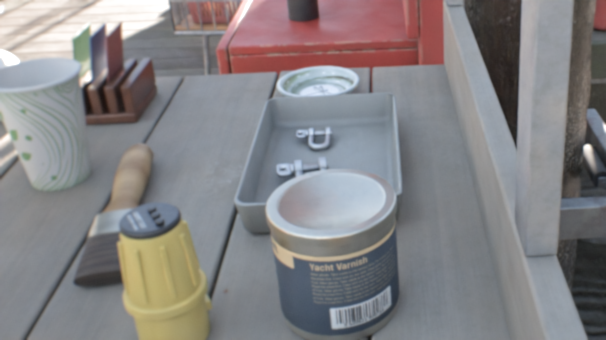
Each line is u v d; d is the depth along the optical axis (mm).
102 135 798
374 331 513
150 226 464
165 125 818
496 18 2209
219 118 833
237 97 886
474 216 647
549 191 423
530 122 405
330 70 909
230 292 557
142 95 844
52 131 666
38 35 3720
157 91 906
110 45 810
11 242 618
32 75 703
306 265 477
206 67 2763
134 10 4089
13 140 671
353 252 476
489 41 2254
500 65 2269
